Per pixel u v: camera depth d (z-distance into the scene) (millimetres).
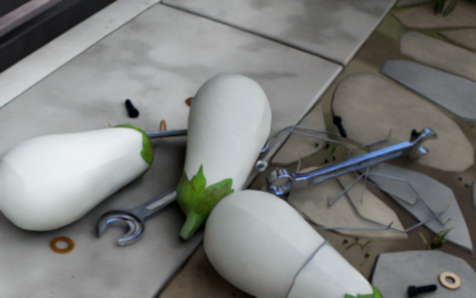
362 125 856
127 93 868
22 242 681
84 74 894
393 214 743
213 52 952
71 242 682
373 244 712
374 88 920
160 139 806
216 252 624
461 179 799
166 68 915
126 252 679
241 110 706
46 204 645
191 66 922
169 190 733
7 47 874
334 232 721
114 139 698
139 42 960
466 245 713
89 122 822
